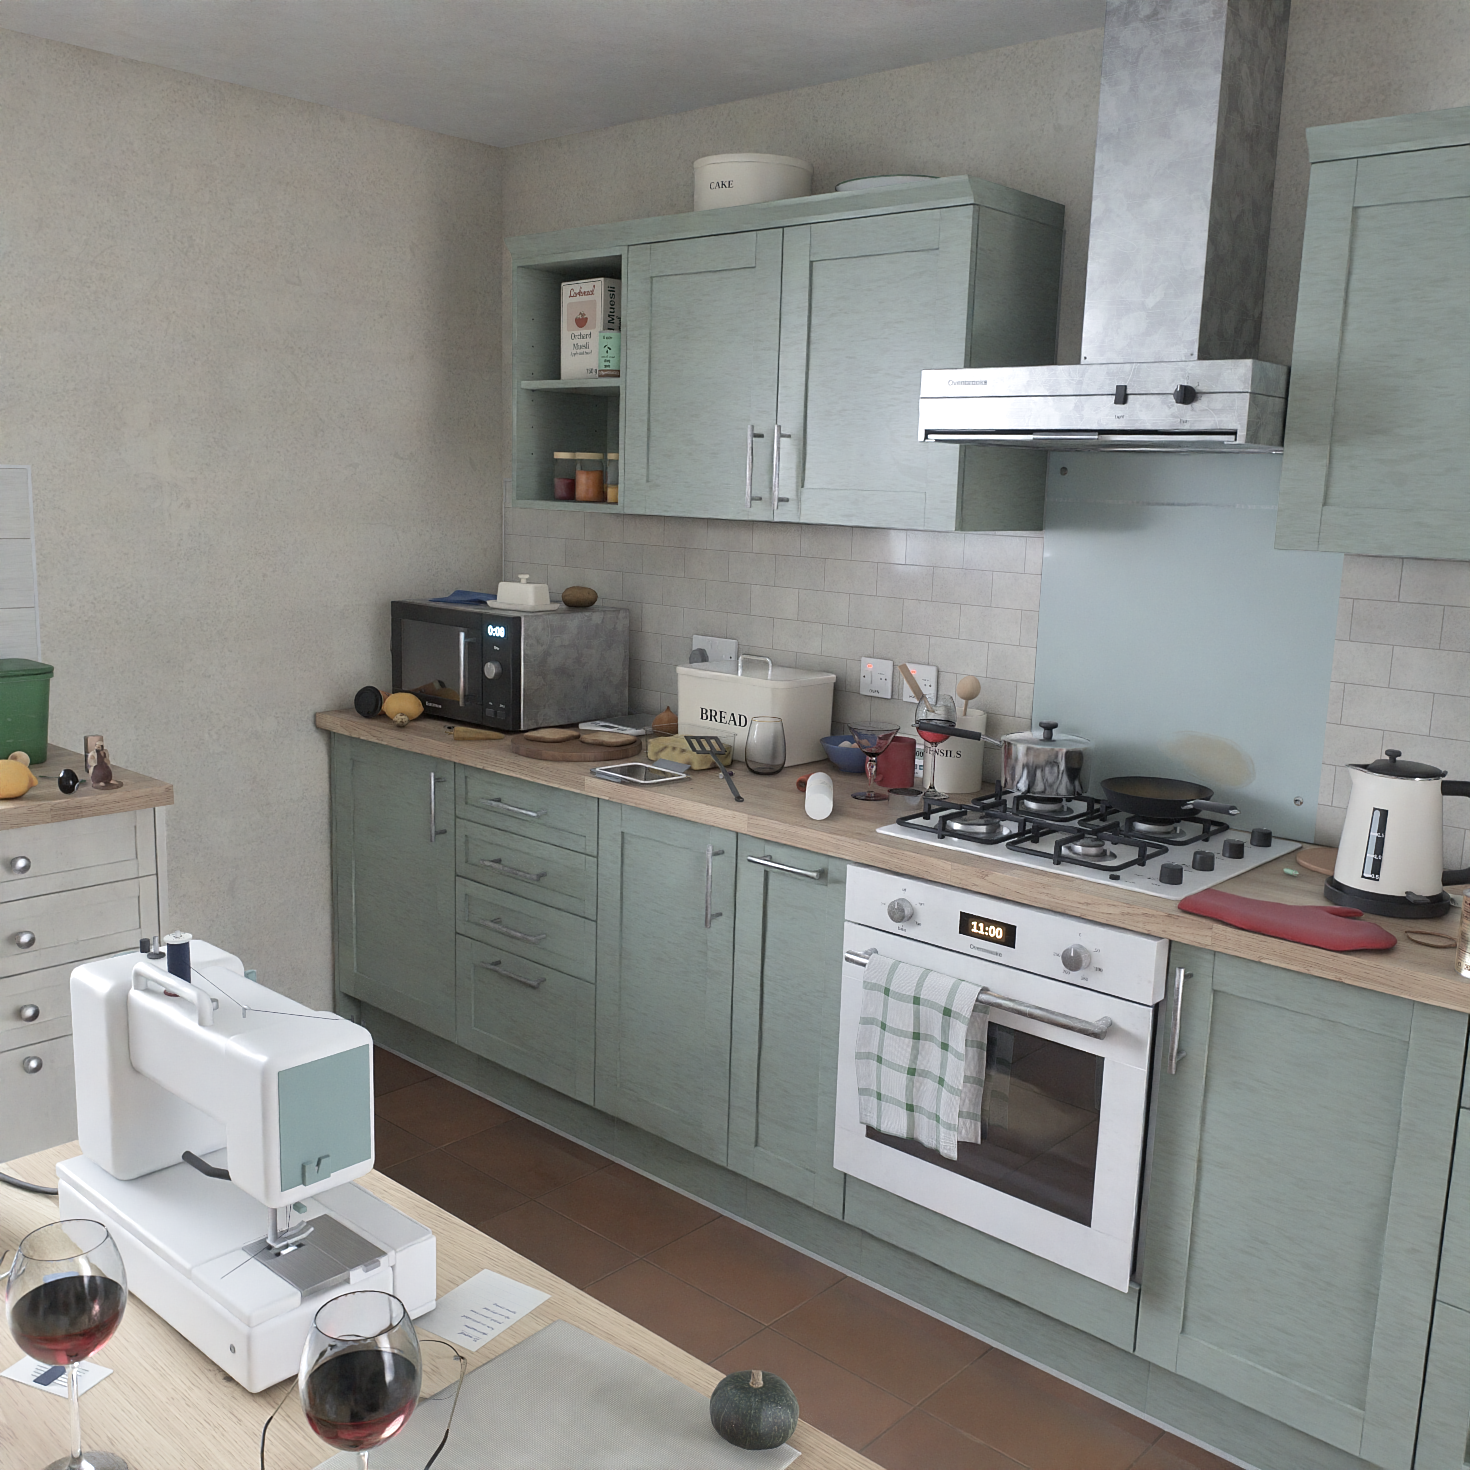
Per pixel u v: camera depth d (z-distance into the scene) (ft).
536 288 11.404
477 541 13.226
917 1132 8.027
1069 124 9.173
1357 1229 6.815
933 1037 7.901
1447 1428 6.611
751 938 9.220
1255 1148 7.113
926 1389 8.124
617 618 11.954
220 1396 4.028
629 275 10.424
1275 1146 7.042
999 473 9.085
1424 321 6.929
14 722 9.574
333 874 12.491
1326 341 7.218
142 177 10.511
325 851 12.487
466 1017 11.408
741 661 10.886
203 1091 4.227
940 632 10.232
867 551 10.582
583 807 10.216
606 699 11.992
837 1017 8.808
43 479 10.295
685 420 10.250
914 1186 8.376
